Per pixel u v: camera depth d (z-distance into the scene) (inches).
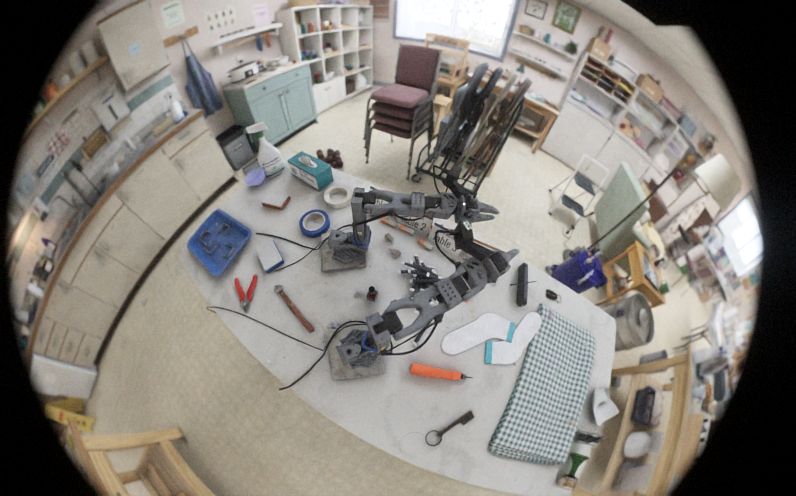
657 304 29.56
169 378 35.07
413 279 24.00
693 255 44.17
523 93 34.43
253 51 58.93
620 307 34.50
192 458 24.04
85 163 21.19
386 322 12.49
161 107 40.60
